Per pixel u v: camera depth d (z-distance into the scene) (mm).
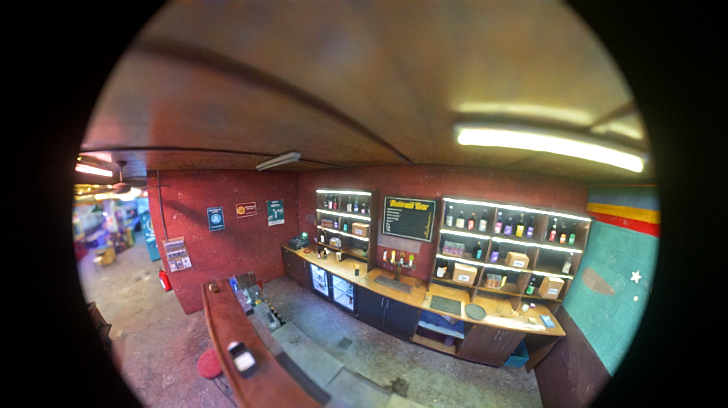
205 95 304
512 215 1400
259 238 2874
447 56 251
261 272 2940
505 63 200
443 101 479
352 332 2053
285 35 193
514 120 446
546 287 1019
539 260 1215
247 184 2506
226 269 2228
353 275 2317
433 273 1923
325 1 125
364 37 227
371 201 2184
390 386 1180
